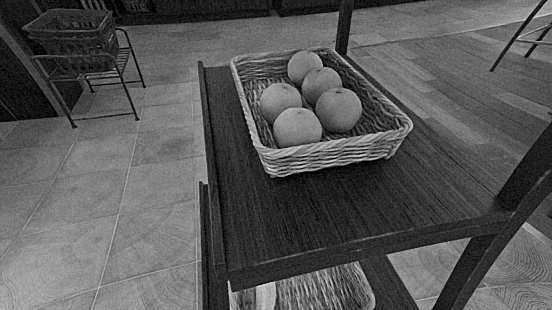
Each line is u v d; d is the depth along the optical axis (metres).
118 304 1.054
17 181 1.541
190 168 1.579
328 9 3.864
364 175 0.447
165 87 2.320
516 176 0.384
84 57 1.684
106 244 1.235
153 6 3.737
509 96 2.085
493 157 1.605
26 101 1.906
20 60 1.780
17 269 1.187
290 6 3.662
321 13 3.864
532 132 1.767
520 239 1.232
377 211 0.394
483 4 3.770
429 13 3.668
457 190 0.421
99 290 1.095
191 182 1.496
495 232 0.419
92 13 1.956
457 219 0.384
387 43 2.963
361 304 0.676
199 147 1.720
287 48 2.941
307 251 0.349
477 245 0.460
